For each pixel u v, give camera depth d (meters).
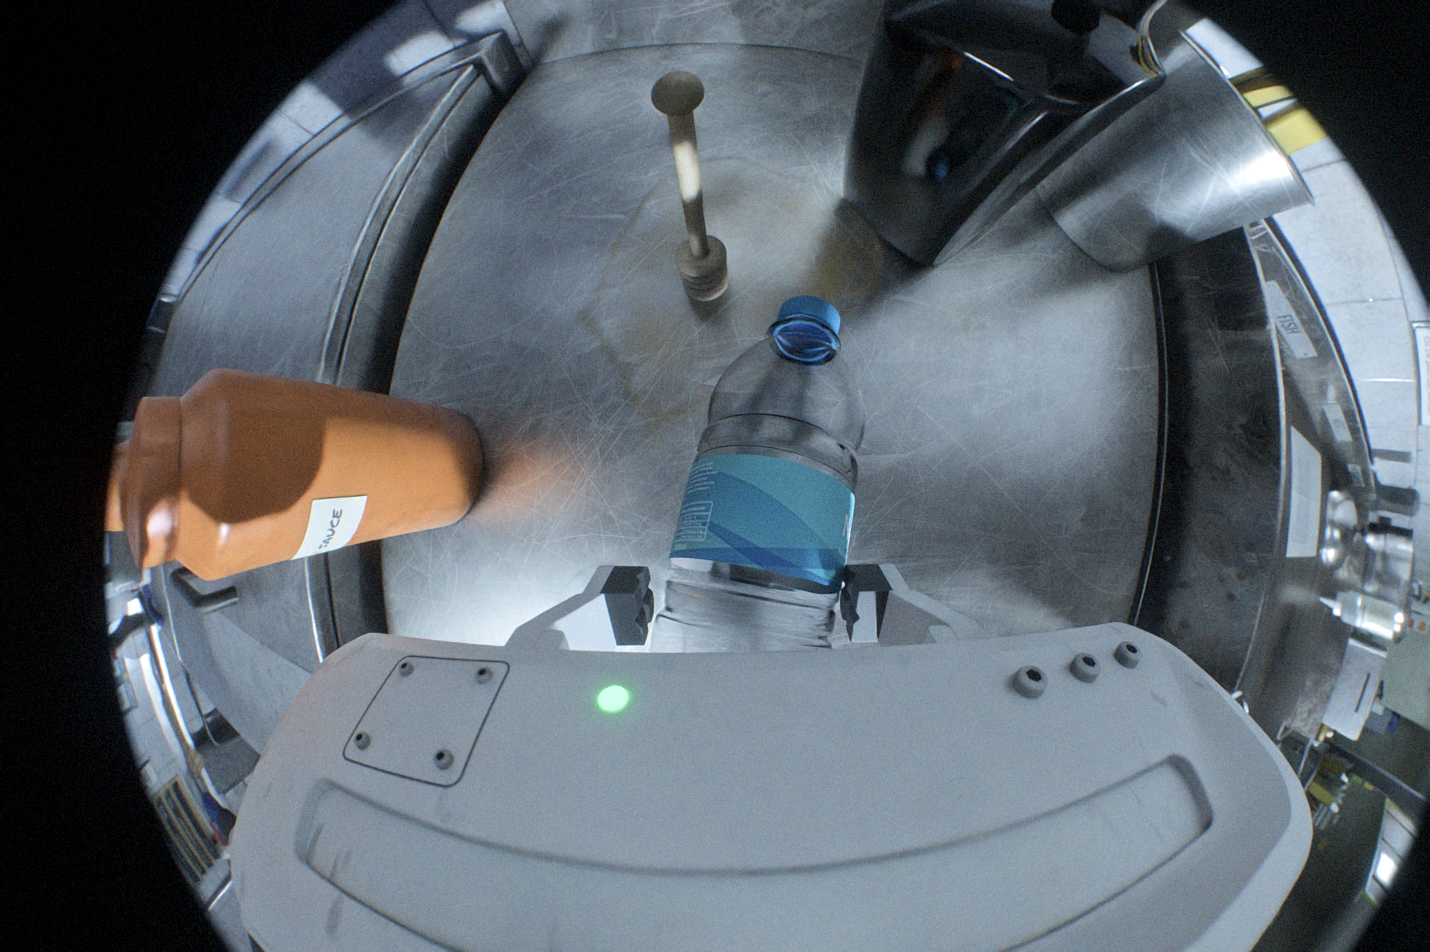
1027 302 0.164
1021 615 0.196
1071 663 0.063
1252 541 0.134
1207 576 0.168
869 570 0.111
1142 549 0.200
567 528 0.163
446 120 0.076
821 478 0.109
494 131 0.106
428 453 0.112
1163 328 0.189
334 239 0.070
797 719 0.054
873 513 0.176
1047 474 0.183
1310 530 0.252
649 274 0.145
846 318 0.159
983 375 0.170
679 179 0.078
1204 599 0.169
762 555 0.101
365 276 0.095
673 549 0.114
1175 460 0.197
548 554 0.164
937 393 0.169
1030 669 0.059
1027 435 0.178
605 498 0.162
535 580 0.165
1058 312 0.167
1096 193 0.116
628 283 0.145
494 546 0.160
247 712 0.140
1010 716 0.054
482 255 0.129
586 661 0.061
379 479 0.087
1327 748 1.211
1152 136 0.059
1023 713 0.054
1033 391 0.174
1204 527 0.173
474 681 0.052
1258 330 0.106
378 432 0.084
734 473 0.105
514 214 0.127
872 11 0.074
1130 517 0.195
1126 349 0.175
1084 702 0.055
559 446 0.156
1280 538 0.234
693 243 0.113
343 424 0.068
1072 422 0.179
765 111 0.129
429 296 0.128
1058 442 0.180
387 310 0.122
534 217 0.129
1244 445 0.137
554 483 0.158
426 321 0.132
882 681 0.061
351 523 0.080
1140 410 0.183
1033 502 0.184
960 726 0.053
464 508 0.148
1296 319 0.111
